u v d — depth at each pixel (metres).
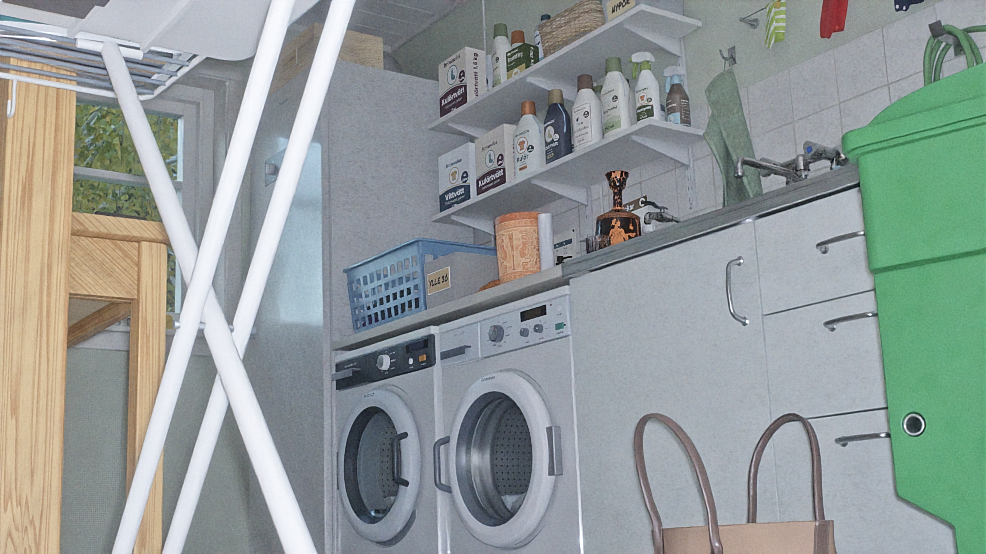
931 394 1.625
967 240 1.591
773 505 2.422
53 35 1.521
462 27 4.697
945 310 1.627
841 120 3.131
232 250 4.533
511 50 4.042
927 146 1.644
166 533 4.197
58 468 1.657
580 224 3.981
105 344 4.193
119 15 1.452
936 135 1.633
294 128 1.072
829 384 2.335
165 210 1.249
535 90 4.015
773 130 3.321
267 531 4.220
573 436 2.965
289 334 4.218
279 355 4.269
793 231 2.444
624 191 3.814
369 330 3.803
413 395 3.560
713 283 2.616
